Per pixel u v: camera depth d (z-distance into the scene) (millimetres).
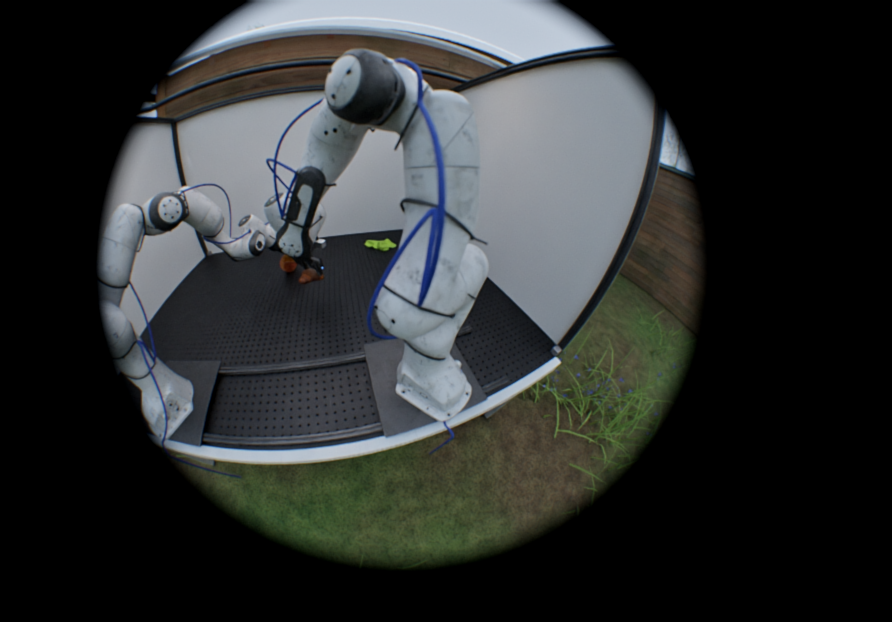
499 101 663
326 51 808
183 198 339
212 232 472
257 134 872
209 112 663
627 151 278
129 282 218
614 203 360
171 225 288
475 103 809
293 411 402
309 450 325
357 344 623
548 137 513
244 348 541
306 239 428
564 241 553
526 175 657
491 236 934
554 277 610
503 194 803
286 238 410
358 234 1430
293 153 1018
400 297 243
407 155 227
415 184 232
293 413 397
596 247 440
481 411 432
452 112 182
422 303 221
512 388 482
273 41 644
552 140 502
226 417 331
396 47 901
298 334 633
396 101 180
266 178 1035
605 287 401
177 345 464
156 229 265
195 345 493
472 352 604
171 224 287
